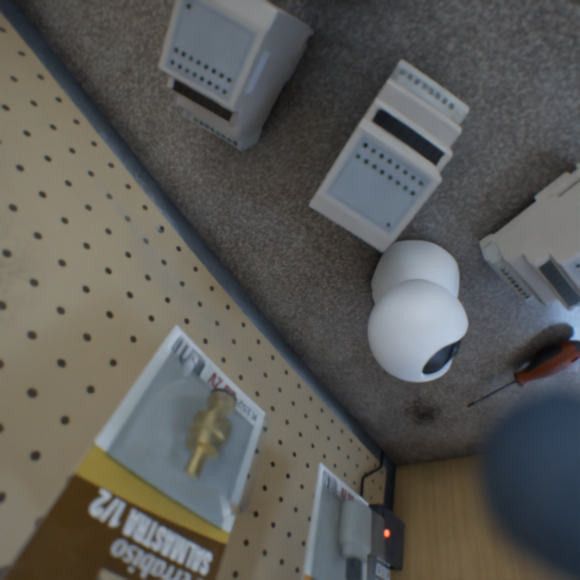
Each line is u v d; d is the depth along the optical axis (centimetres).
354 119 22.5
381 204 17.3
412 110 16.7
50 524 8.9
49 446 15.8
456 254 26.4
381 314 22.0
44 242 19.6
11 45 21.2
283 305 34.9
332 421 39.9
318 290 32.6
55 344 18.2
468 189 23.1
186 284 29.3
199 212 30.8
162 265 27.7
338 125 23.0
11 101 20.1
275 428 31.5
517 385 32.9
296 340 37.5
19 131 20.1
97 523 10.0
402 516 41.9
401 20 17.8
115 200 25.6
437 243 26.4
